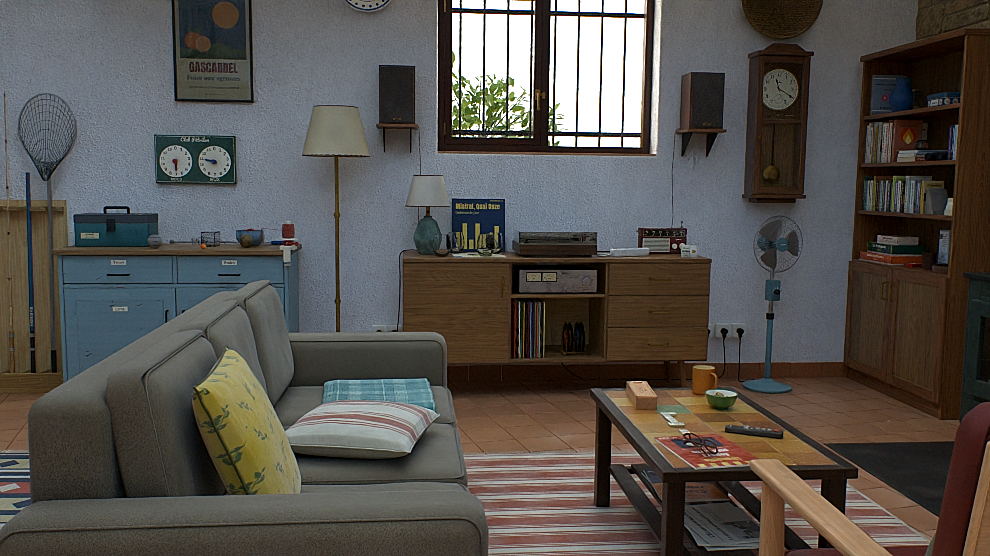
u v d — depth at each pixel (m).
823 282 5.393
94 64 4.841
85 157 4.891
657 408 2.962
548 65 5.231
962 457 1.261
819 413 4.590
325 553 1.553
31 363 4.863
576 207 5.192
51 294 4.849
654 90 5.245
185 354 1.927
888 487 3.482
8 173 4.861
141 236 4.694
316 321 5.118
